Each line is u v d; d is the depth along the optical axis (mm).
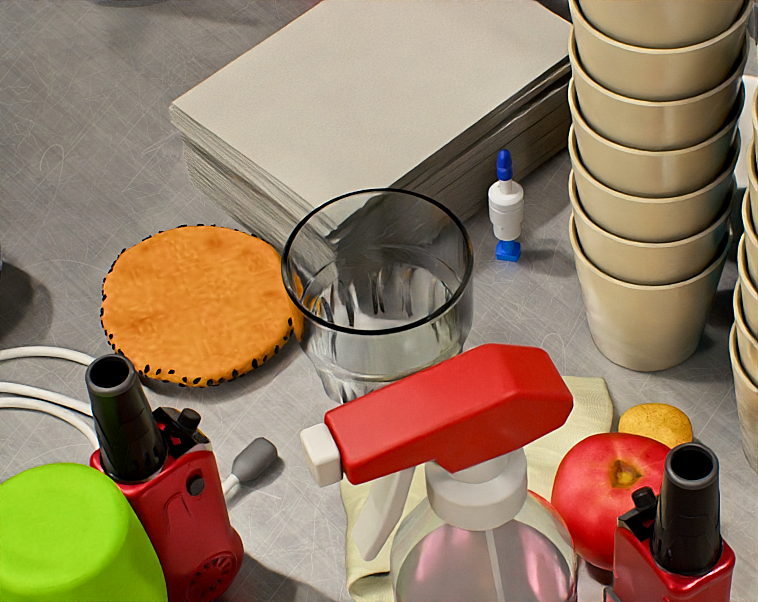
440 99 1003
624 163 840
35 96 1117
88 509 769
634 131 825
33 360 995
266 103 1011
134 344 970
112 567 758
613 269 900
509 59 1018
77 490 775
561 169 1051
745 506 908
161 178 1069
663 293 899
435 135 987
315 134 994
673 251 878
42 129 1100
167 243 1009
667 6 767
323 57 1029
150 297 988
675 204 854
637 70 797
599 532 854
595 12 790
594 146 845
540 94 1021
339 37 1038
